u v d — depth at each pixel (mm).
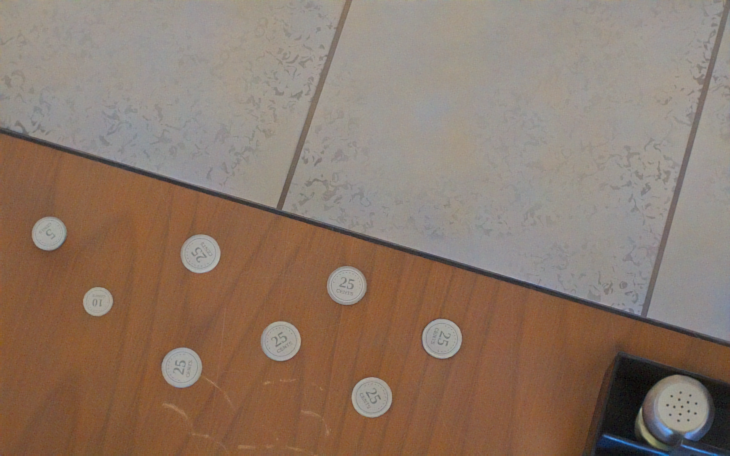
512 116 1899
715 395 1027
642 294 1845
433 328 1069
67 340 1067
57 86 1905
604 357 1066
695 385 977
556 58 1918
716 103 1904
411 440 1051
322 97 1903
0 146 1101
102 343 1066
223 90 1905
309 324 1071
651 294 1847
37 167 1097
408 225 1864
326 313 1072
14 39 1920
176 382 1058
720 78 1912
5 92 1903
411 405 1057
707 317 1839
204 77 1909
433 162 1884
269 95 1904
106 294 1074
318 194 1873
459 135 1892
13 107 1898
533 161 1885
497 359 1065
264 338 1066
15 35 1921
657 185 1878
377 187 1876
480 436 1052
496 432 1053
